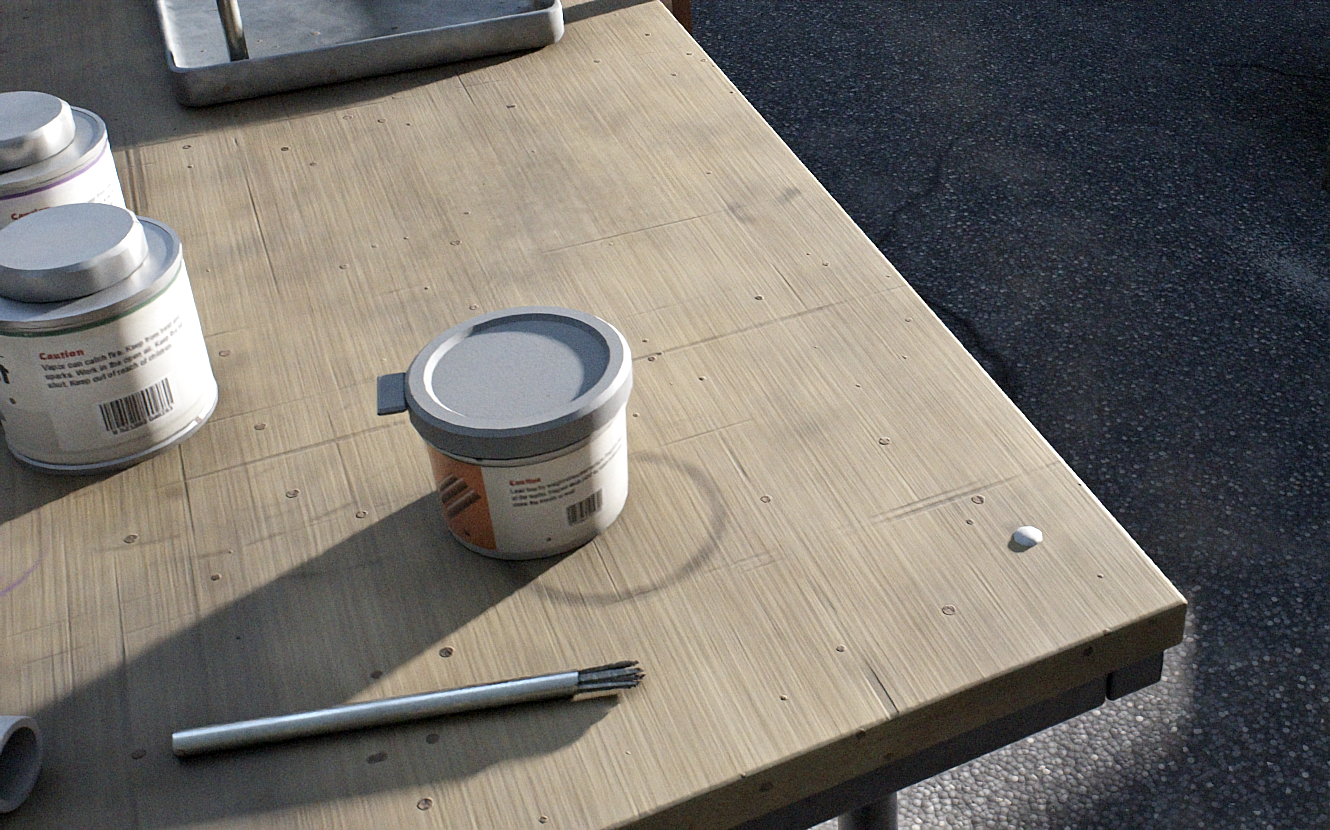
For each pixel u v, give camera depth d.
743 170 0.826
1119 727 1.614
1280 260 2.396
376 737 0.504
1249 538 1.863
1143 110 2.813
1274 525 1.884
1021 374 2.126
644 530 0.590
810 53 2.970
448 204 0.787
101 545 0.573
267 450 0.622
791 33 3.044
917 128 2.725
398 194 0.793
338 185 0.799
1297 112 2.827
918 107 2.794
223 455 0.618
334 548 0.576
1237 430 2.038
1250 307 2.284
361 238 0.757
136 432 0.607
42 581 0.557
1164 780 1.558
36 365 0.581
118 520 0.585
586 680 0.519
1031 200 2.526
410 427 0.637
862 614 0.557
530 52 0.940
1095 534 0.596
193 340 0.625
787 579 0.570
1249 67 2.983
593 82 0.909
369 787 0.487
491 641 0.540
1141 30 3.113
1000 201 2.520
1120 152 2.675
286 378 0.661
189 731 0.493
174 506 0.592
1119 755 1.583
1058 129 2.740
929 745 0.532
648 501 0.604
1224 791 1.550
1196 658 1.698
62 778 0.486
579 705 0.517
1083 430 2.027
